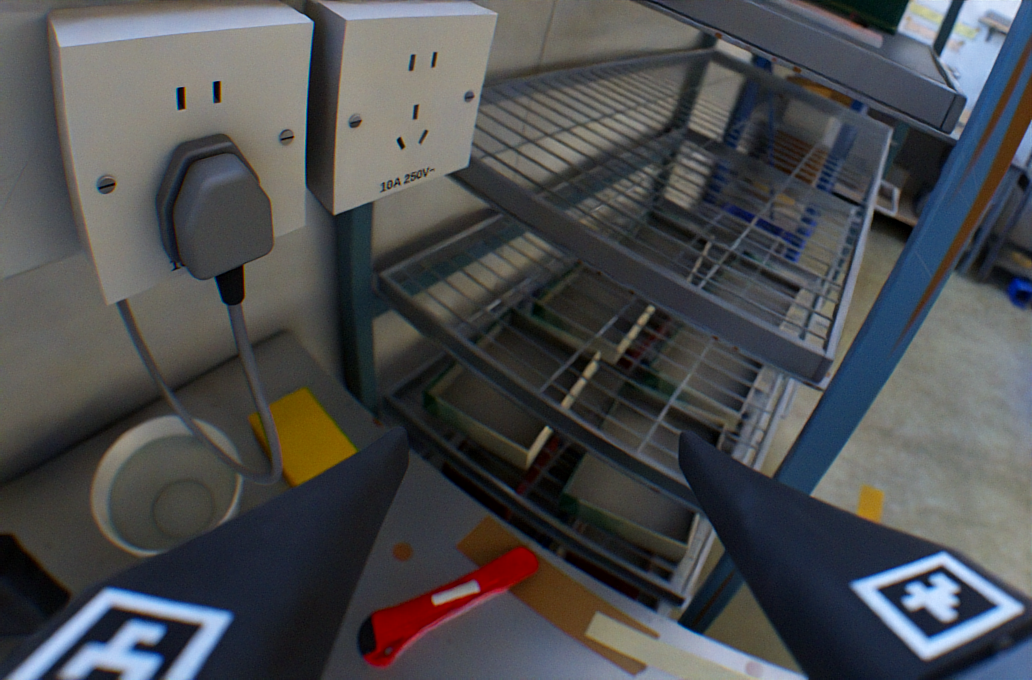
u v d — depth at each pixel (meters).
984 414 2.070
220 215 0.108
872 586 0.063
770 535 0.080
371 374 0.523
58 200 0.079
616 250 0.398
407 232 0.576
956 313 2.857
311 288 0.440
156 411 0.247
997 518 1.523
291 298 0.414
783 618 0.067
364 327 0.494
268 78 0.132
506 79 0.666
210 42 0.106
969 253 3.356
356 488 0.068
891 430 1.806
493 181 0.416
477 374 0.474
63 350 0.172
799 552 0.074
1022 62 0.275
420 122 0.215
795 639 0.063
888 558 0.071
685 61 1.129
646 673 0.297
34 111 0.068
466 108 0.243
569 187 0.861
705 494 0.106
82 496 0.153
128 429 0.217
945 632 0.052
